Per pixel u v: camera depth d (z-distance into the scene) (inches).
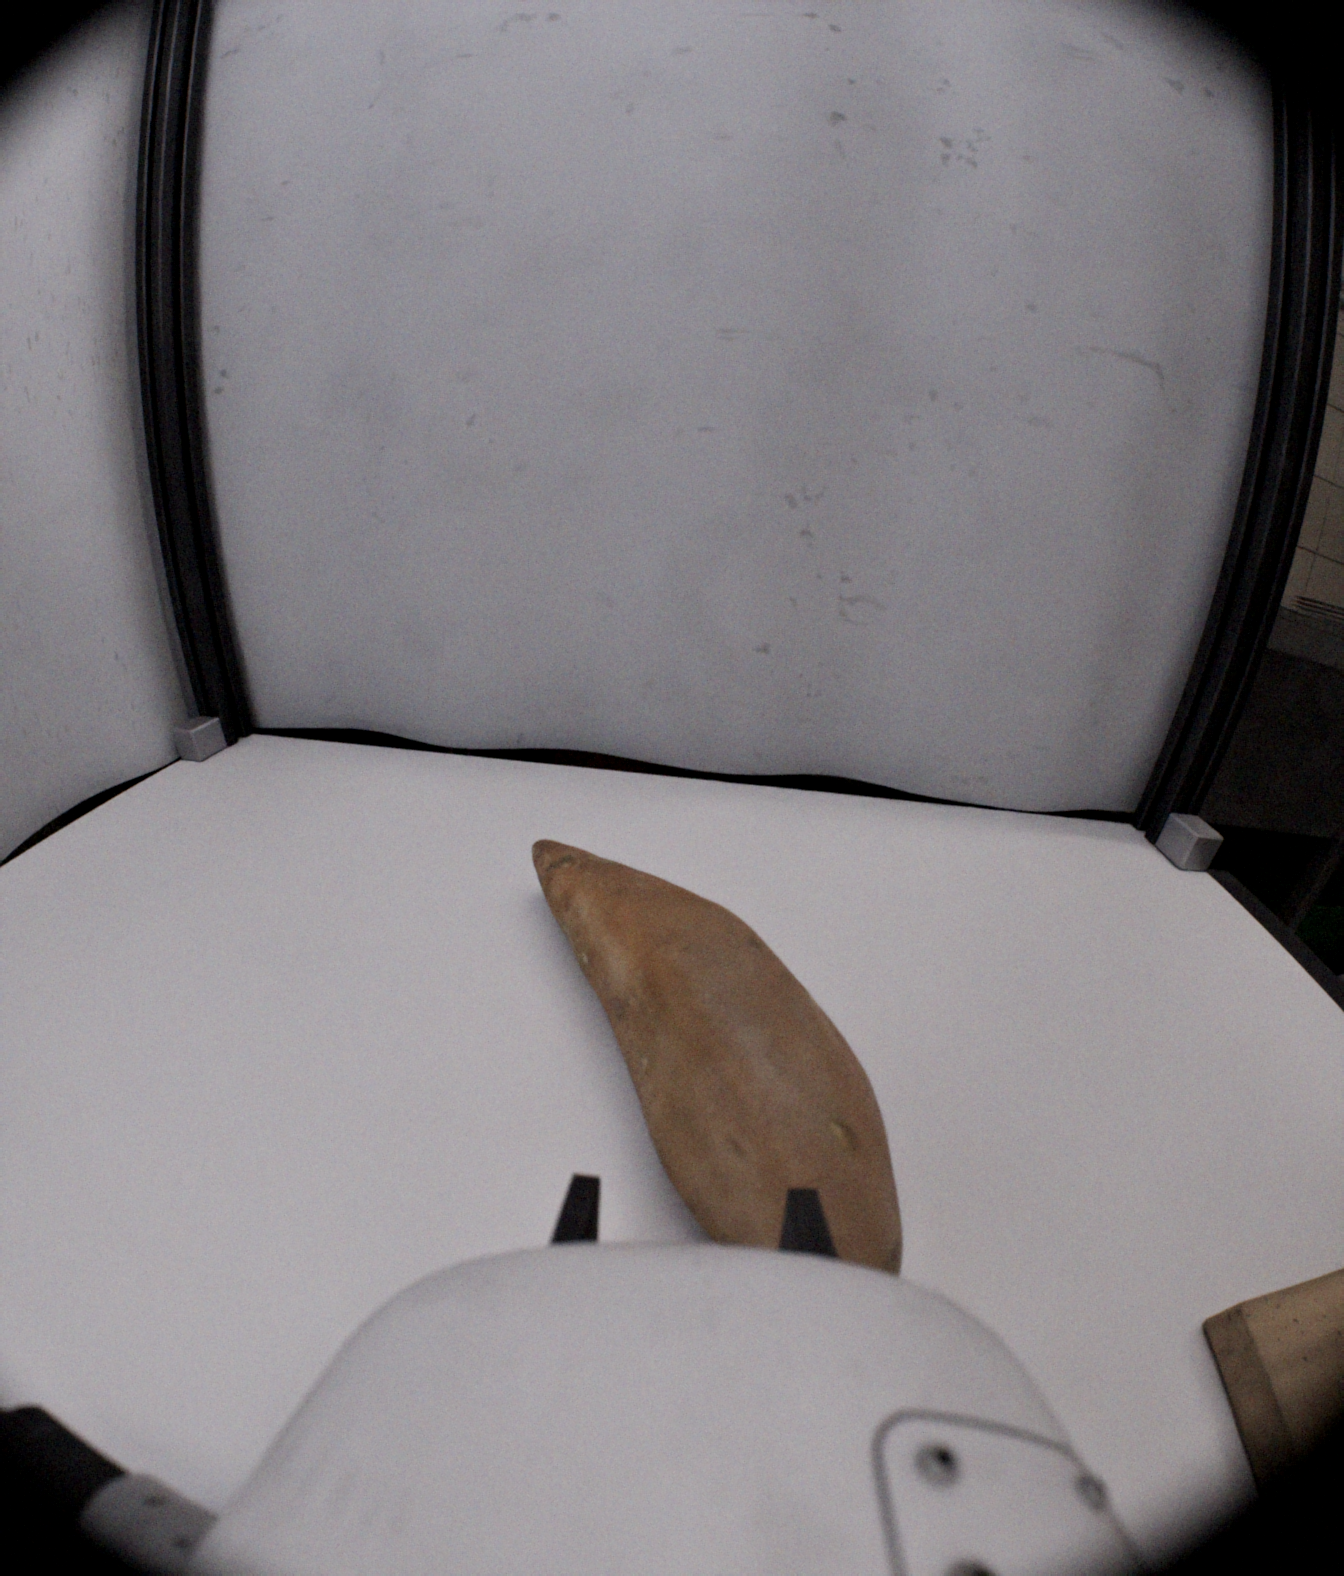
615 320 9.91
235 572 13.62
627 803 12.51
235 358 10.72
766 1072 4.24
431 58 6.68
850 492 10.95
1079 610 10.38
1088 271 7.15
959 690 12.02
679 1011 5.04
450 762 14.12
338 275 9.82
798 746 13.86
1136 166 5.64
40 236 5.74
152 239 7.74
